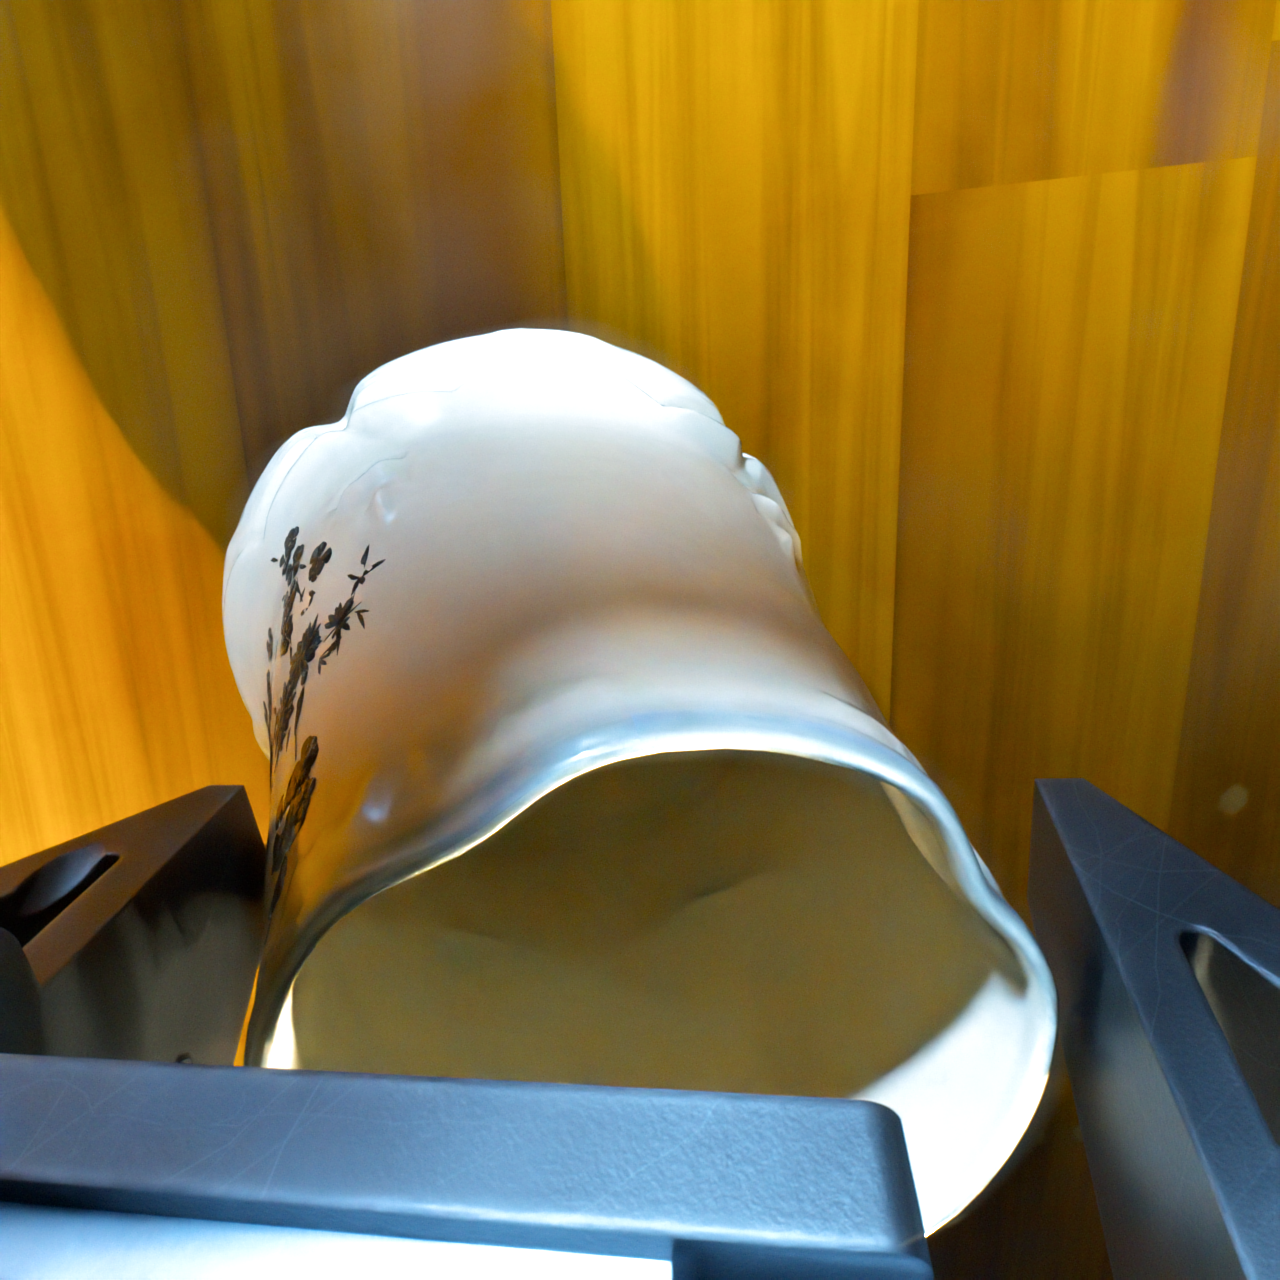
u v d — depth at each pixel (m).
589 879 0.165
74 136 0.167
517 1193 0.060
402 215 0.172
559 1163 0.060
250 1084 0.068
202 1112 0.067
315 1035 0.114
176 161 0.168
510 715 0.097
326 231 0.172
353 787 0.102
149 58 0.164
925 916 0.116
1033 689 0.201
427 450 0.143
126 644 0.192
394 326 0.177
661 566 0.115
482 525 0.127
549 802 0.183
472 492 0.133
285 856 0.106
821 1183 0.057
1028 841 0.211
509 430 0.144
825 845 0.137
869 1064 0.118
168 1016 0.103
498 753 0.094
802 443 0.185
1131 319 0.181
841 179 0.172
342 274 0.174
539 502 0.129
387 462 0.142
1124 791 0.208
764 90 0.168
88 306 0.175
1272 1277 0.069
